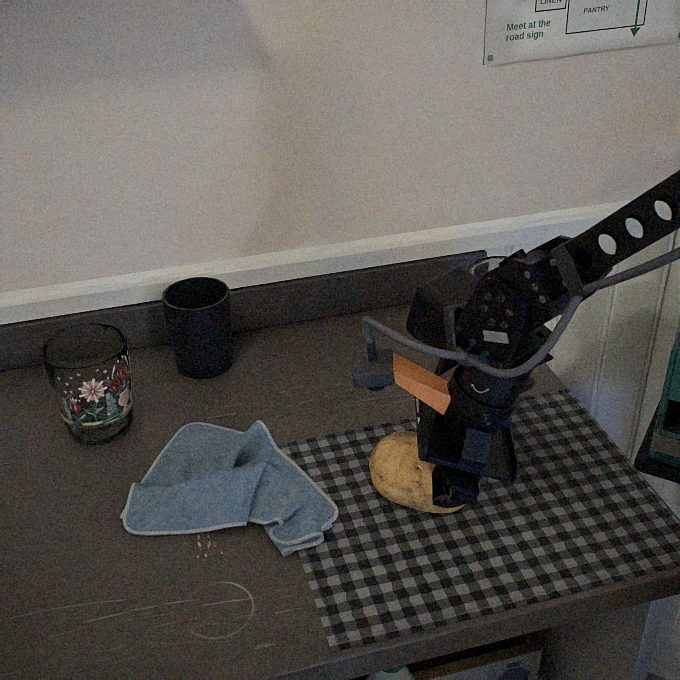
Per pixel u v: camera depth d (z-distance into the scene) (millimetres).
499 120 1123
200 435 966
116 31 944
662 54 1136
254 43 990
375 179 1119
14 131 970
